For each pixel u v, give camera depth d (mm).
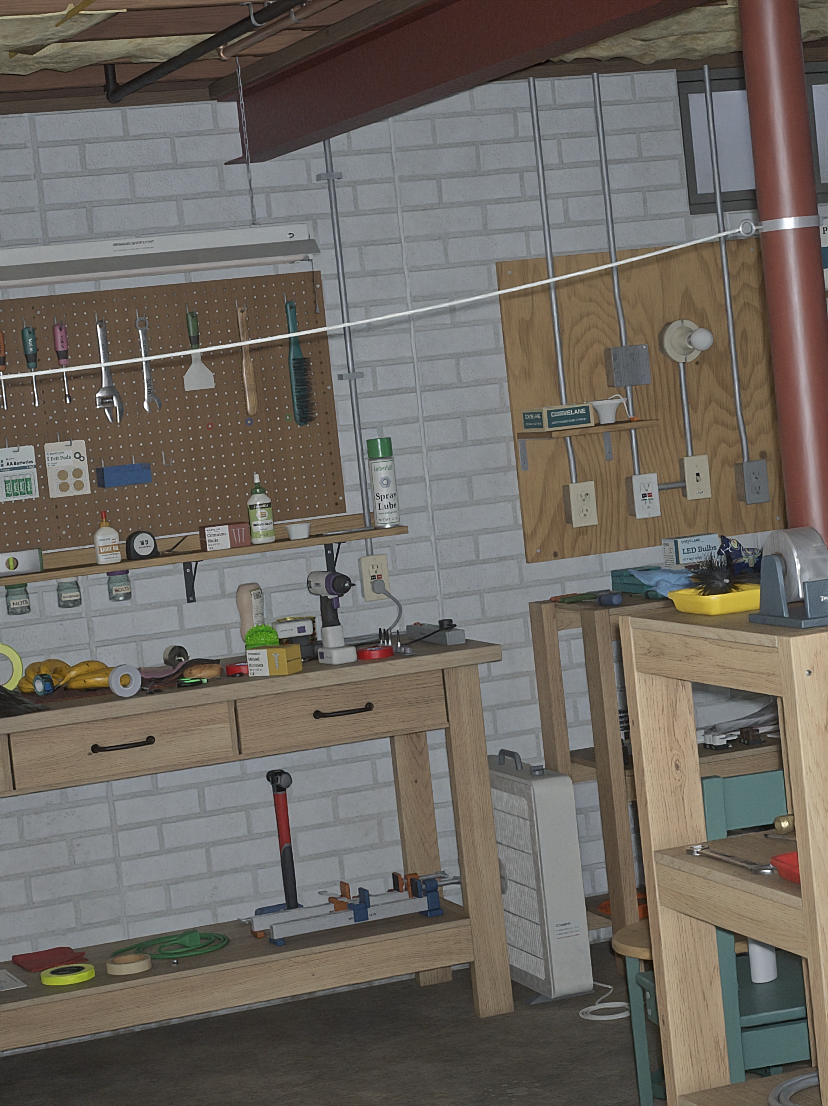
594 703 6558
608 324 6925
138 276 6050
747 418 7075
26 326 6388
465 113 6794
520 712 6898
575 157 6899
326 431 6661
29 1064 6355
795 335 4011
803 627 3419
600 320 6917
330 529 6678
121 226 6487
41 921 6476
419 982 6725
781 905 3465
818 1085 3823
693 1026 3854
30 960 6327
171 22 5540
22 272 5812
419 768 6699
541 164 6824
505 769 6550
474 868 6317
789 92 3984
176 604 6572
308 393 6641
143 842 6558
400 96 5378
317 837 6716
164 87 6677
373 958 6236
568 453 6873
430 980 6729
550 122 6872
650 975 4710
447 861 6846
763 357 7086
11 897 6448
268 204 6620
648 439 6976
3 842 6437
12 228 6393
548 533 6886
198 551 6490
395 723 6219
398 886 6463
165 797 6574
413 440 6770
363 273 6713
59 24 5137
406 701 6227
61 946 6495
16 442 6389
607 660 6504
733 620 3604
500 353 6846
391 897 6467
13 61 5599
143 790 6554
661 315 6977
